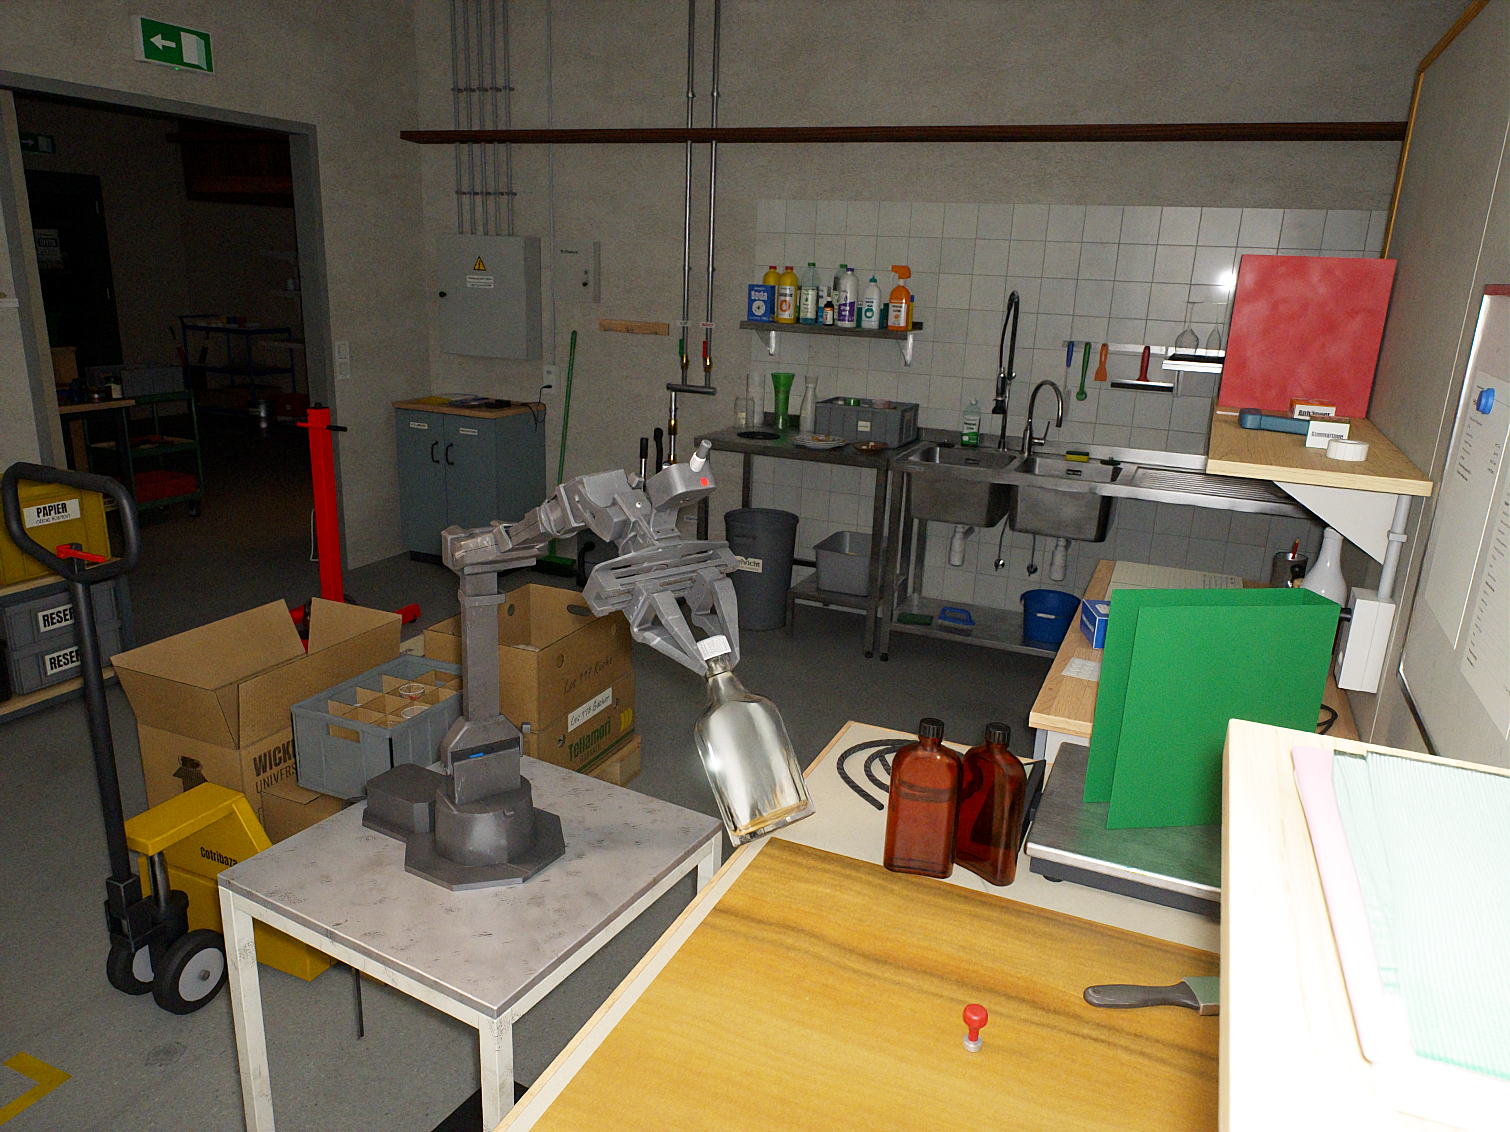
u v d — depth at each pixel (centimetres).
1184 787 141.7
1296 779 43.6
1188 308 430.2
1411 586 152.9
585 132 502.6
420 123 555.1
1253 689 138.9
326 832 142.2
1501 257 131.9
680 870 141.5
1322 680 140.2
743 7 473.2
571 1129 96.6
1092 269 441.1
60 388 692.0
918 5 443.8
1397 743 145.9
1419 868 34.7
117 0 400.9
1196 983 118.1
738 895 133.4
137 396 594.9
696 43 485.7
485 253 541.1
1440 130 188.8
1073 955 124.5
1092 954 124.8
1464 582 119.8
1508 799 39.7
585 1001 242.1
